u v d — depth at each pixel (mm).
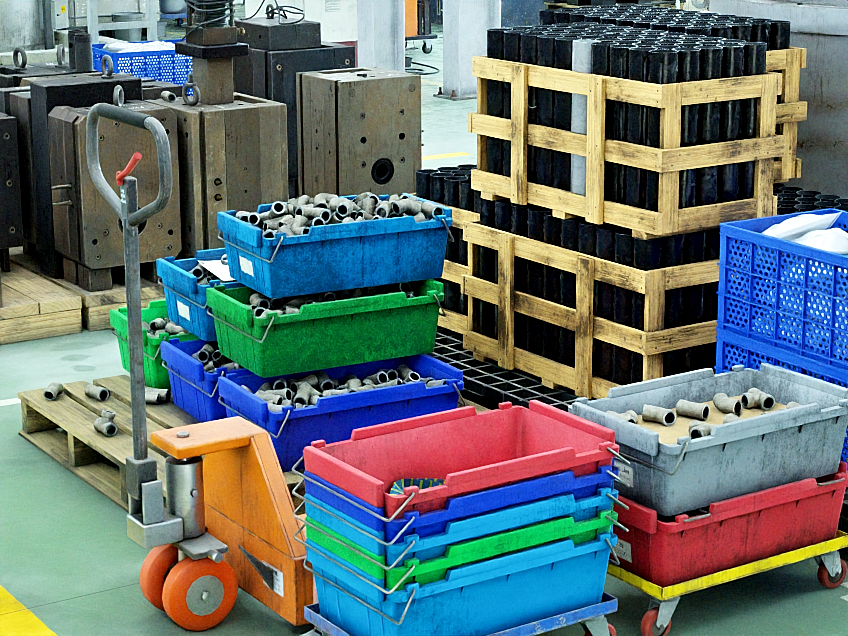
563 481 4047
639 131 5383
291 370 5289
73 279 7235
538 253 5768
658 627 4324
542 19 6538
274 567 4375
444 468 4311
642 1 17031
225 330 5424
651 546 4311
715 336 5538
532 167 5834
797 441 4442
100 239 7071
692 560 4333
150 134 7094
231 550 4560
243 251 5423
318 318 5261
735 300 5206
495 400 5811
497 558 3991
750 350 5179
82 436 5412
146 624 4459
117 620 4482
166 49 12427
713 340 5537
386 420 5199
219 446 4349
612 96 5409
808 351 4962
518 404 5703
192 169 7192
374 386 5359
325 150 8116
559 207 5688
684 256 5501
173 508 4382
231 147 7257
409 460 4255
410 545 3844
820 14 6386
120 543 4970
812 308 4939
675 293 5472
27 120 7356
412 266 5494
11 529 5075
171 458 4392
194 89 7266
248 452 4406
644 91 5291
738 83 5397
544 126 5713
